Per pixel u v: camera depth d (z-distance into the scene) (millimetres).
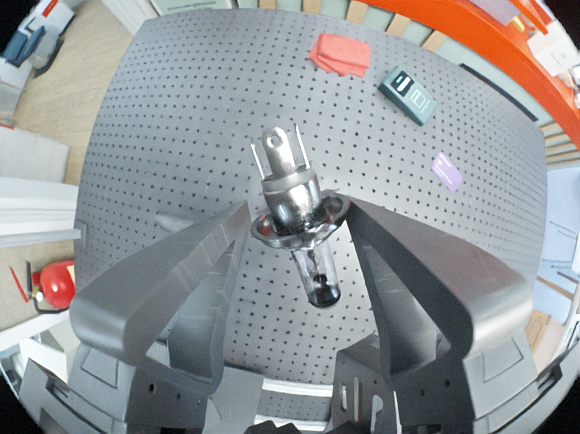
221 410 371
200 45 391
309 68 392
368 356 92
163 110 392
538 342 474
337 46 373
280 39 392
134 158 393
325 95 393
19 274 279
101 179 392
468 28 394
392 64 393
